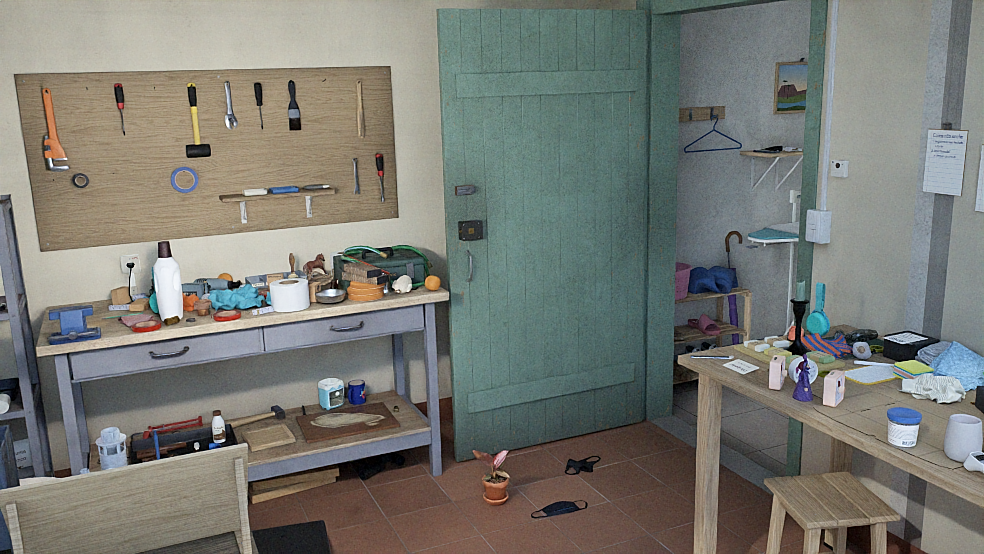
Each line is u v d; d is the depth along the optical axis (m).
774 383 2.484
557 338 4.084
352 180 4.032
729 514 3.466
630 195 4.096
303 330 3.483
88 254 3.638
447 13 3.548
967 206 2.626
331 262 3.993
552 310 4.041
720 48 4.766
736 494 3.628
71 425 3.188
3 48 3.366
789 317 5.364
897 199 2.859
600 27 3.854
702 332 4.846
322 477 3.801
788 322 5.369
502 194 3.815
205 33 3.658
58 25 3.428
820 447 3.322
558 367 4.118
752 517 3.437
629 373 4.282
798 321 2.756
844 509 2.593
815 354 2.707
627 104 3.990
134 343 3.169
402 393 4.270
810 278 3.255
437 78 4.123
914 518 2.949
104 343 3.125
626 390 4.315
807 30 4.993
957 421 2.034
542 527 3.409
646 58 4.031
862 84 2.935
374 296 3.547
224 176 3.790
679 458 3.985
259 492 3.693
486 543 3.303
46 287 3.596
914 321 2.853
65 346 3.073
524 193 3.859
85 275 3.649
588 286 4.099
